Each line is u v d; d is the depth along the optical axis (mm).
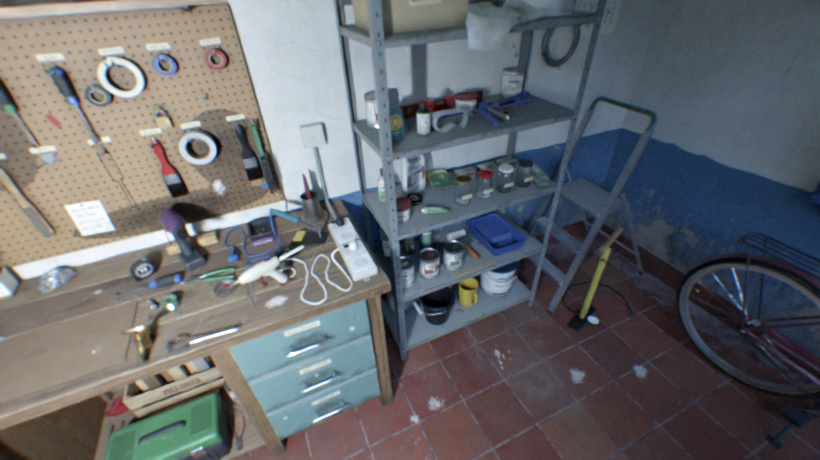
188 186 1394
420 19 1119
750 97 1700
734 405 1716
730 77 1748
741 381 1757
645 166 2265
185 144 1263
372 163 1707
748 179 1797
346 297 1207
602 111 2182
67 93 1079
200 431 1415
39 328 1149
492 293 2187
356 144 1606
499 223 2098
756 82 1666
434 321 2014
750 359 1906
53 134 1142
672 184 2144
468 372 1908
